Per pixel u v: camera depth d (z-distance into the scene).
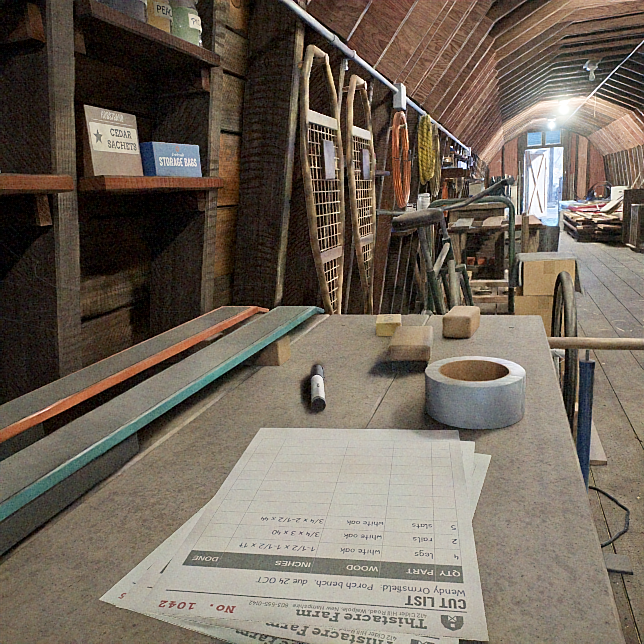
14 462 0.458
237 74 1.403
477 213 5.390
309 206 1.338
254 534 0.420
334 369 0.812
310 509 0.448
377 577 0.364
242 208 1.526
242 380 0.796
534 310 2.551
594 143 13.571
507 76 5.548
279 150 1.453
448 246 2.297
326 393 0.716
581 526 0.408
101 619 0.348
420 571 0.367
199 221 1.122
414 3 1.997
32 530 0.428
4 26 0.659
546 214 15.343
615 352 3.271
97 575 0.390
